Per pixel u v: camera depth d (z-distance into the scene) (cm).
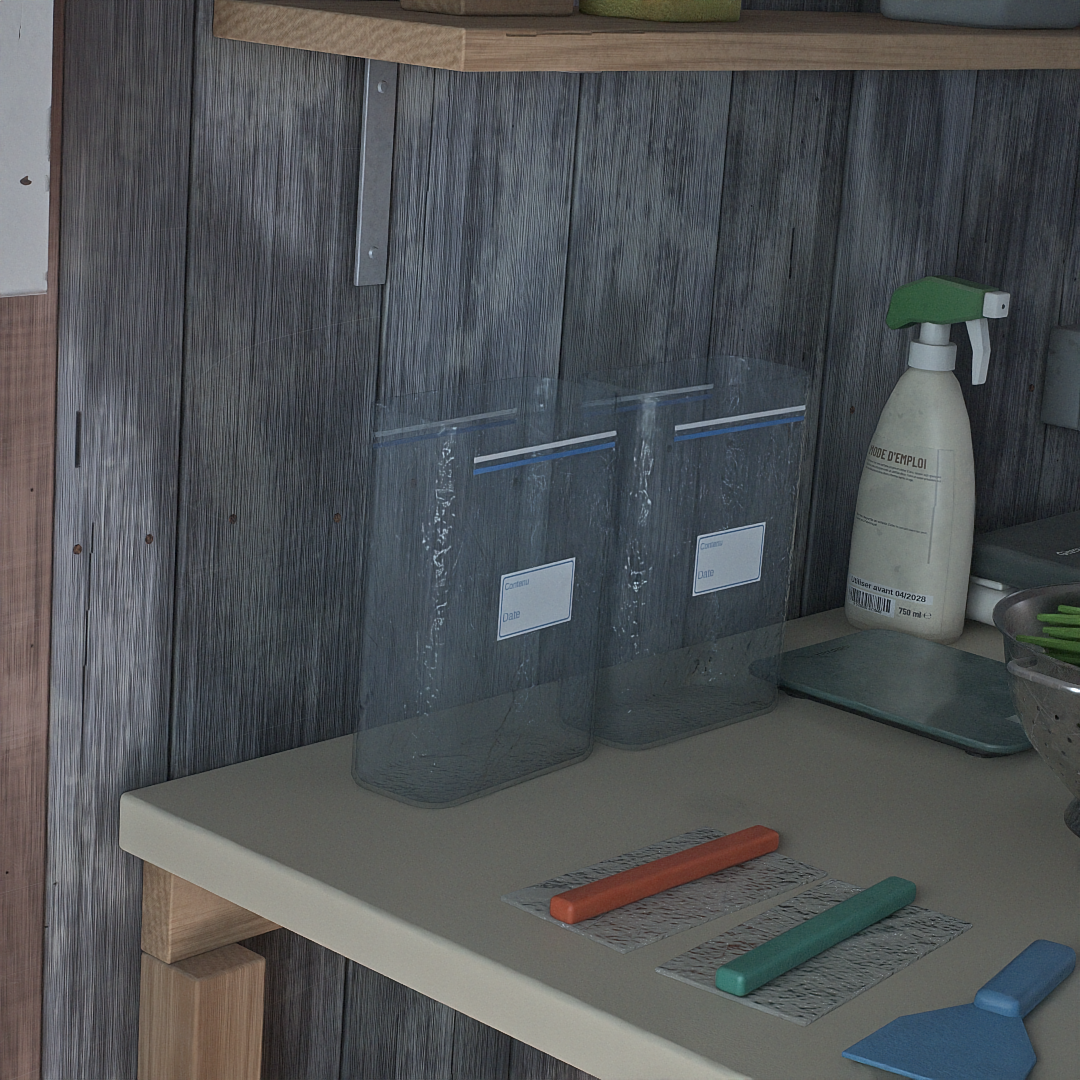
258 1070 155.3
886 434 190.0
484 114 159.6
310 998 165.8
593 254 170.0
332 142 150.8
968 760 165.7
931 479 187.6
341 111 150.7
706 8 152.6
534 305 166.9
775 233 184.3
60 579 143.0
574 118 165.8
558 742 163.5
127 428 144.1
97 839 149.3
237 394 149.6
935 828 152.9
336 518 157.8
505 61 131.3
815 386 192.1
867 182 191.1
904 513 189.1
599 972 129.1
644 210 172.9
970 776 162.7
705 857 141.5
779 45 147.6
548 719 167.9
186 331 146.1
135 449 144.9
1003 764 165.4
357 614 161.1
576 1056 126.0
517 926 134.1
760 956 128.5
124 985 153.4
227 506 151.0
